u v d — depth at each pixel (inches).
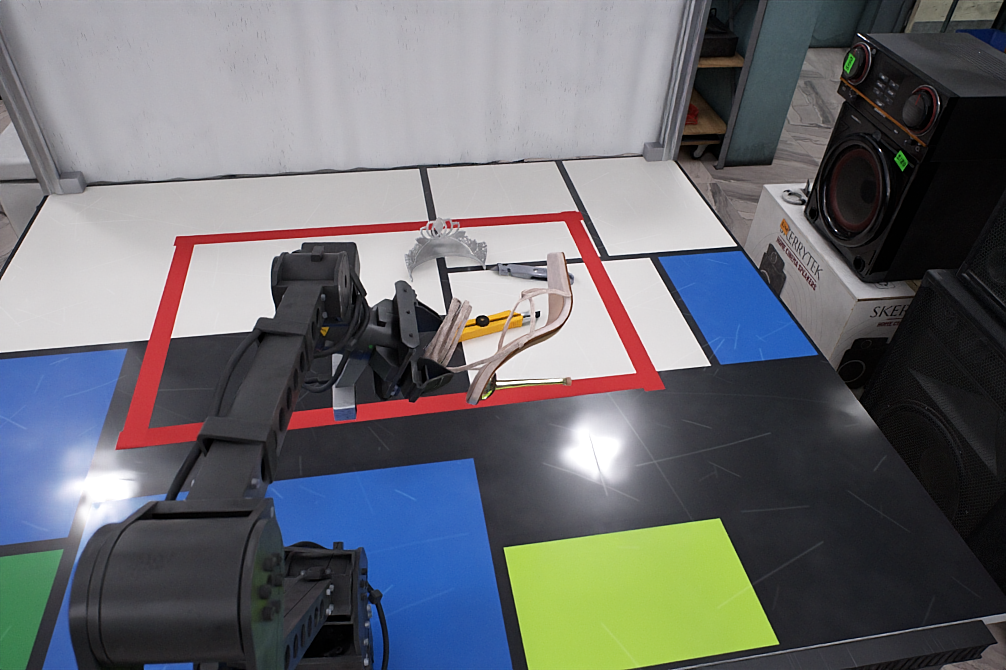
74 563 35.88
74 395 44.45
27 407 43.59
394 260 56.38
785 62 127.07
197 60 58.69
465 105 65.20
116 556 13.42
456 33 60.76
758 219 95.84
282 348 22.05
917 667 34.98
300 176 65.89
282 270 27.03
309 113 63.18
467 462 41.49
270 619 14.10
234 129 63.02
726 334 50.88
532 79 64.66
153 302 51.52
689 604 35.28
